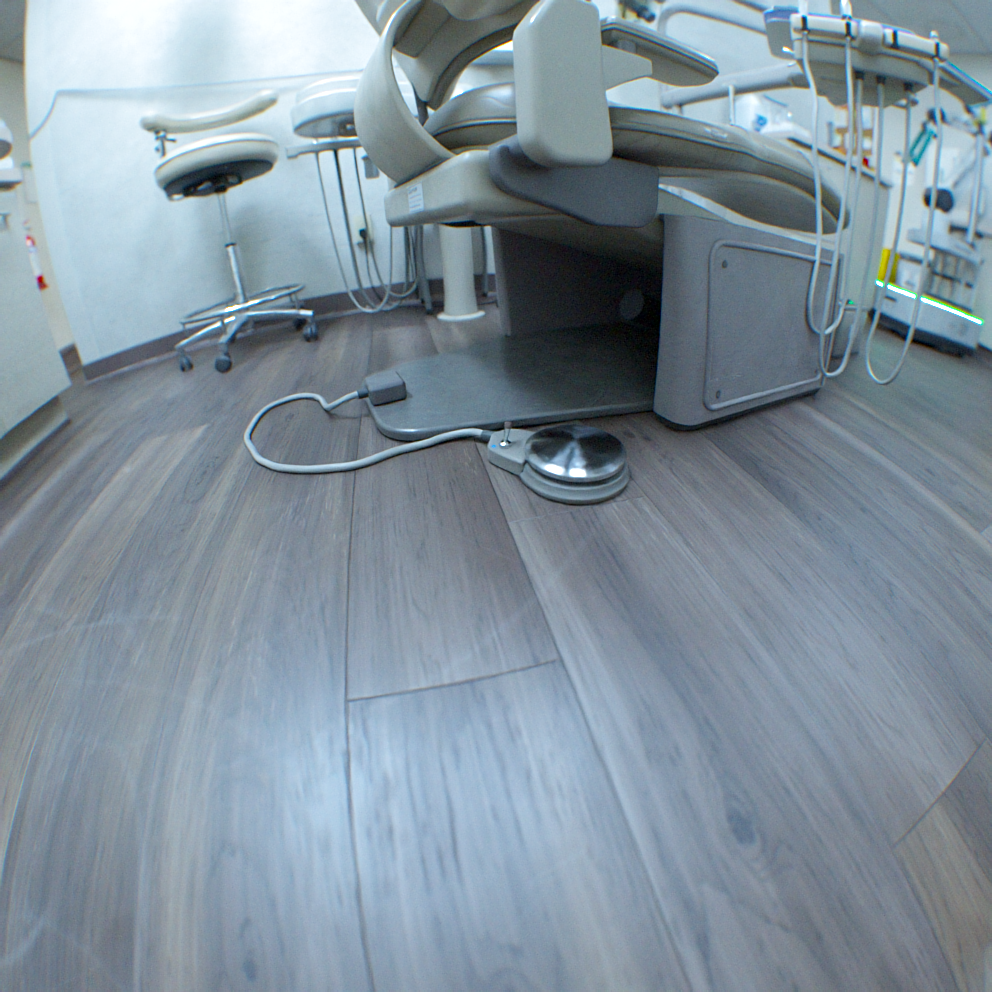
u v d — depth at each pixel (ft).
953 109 3.124
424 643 1.121
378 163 1.892
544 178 1.266
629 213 1.467
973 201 2.835
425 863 0.644
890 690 0.779
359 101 1.533
